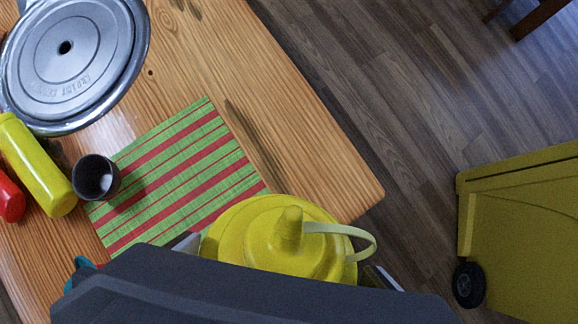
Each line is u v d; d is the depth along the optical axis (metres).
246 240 0.123
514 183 0.967
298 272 0.118
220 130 0.548
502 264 1.009
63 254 0.472
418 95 1.421
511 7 1.647
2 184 0.425
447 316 0.073
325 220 0.142
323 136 0.569
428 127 1.394
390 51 1.451
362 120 1.361
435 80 1.450
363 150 1.334
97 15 0.564
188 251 0.128
